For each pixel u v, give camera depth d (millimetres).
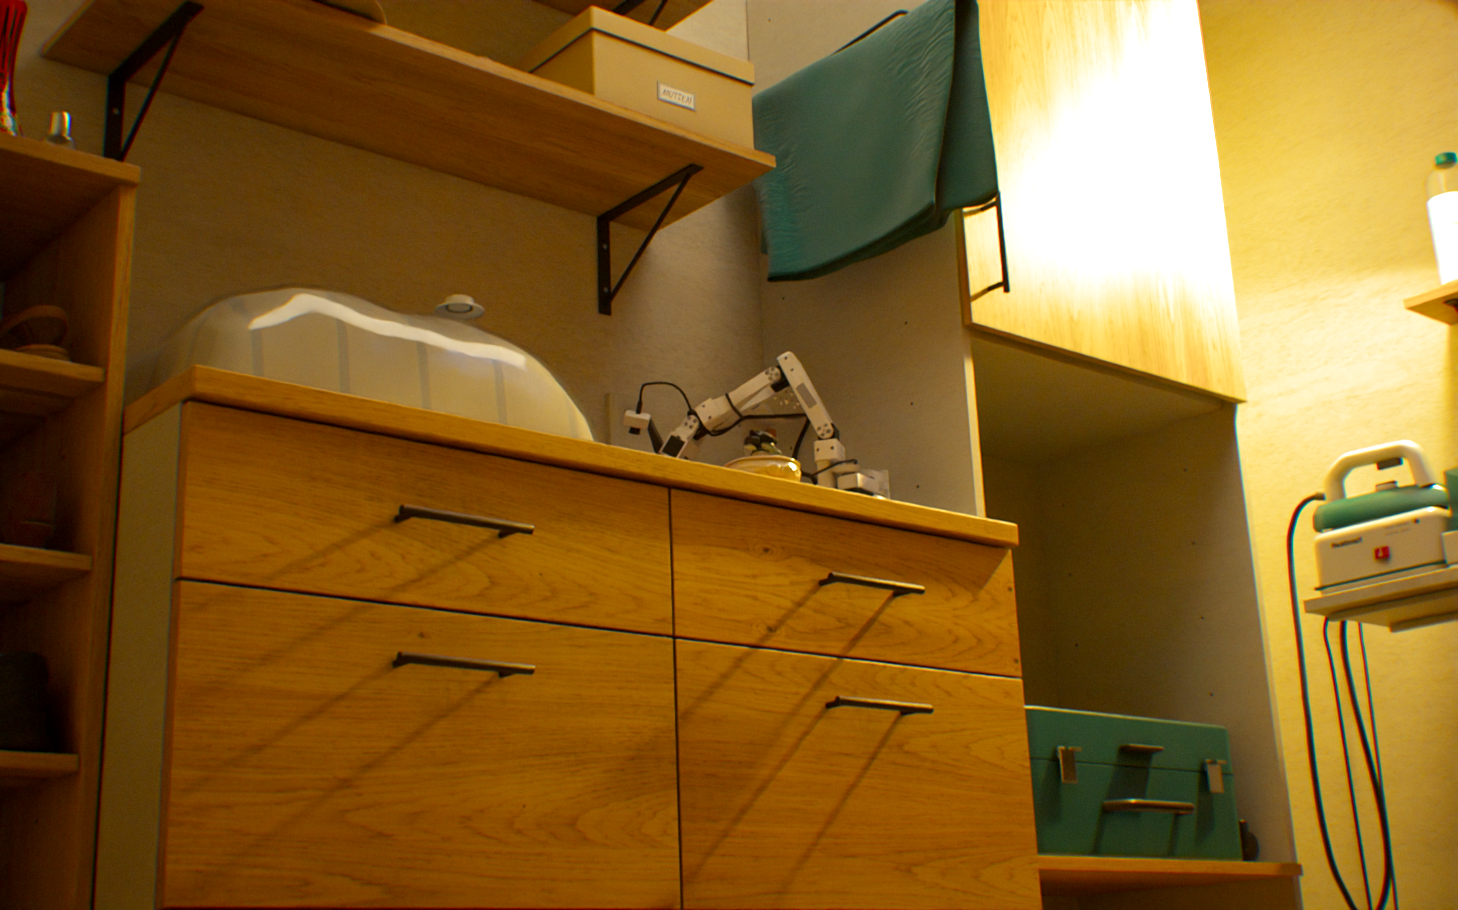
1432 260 3411
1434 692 3267
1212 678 3072
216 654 1777
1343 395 3507
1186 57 3286
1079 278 2908
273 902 1750
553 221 2852
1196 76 3292
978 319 2721
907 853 2294
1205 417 3170
